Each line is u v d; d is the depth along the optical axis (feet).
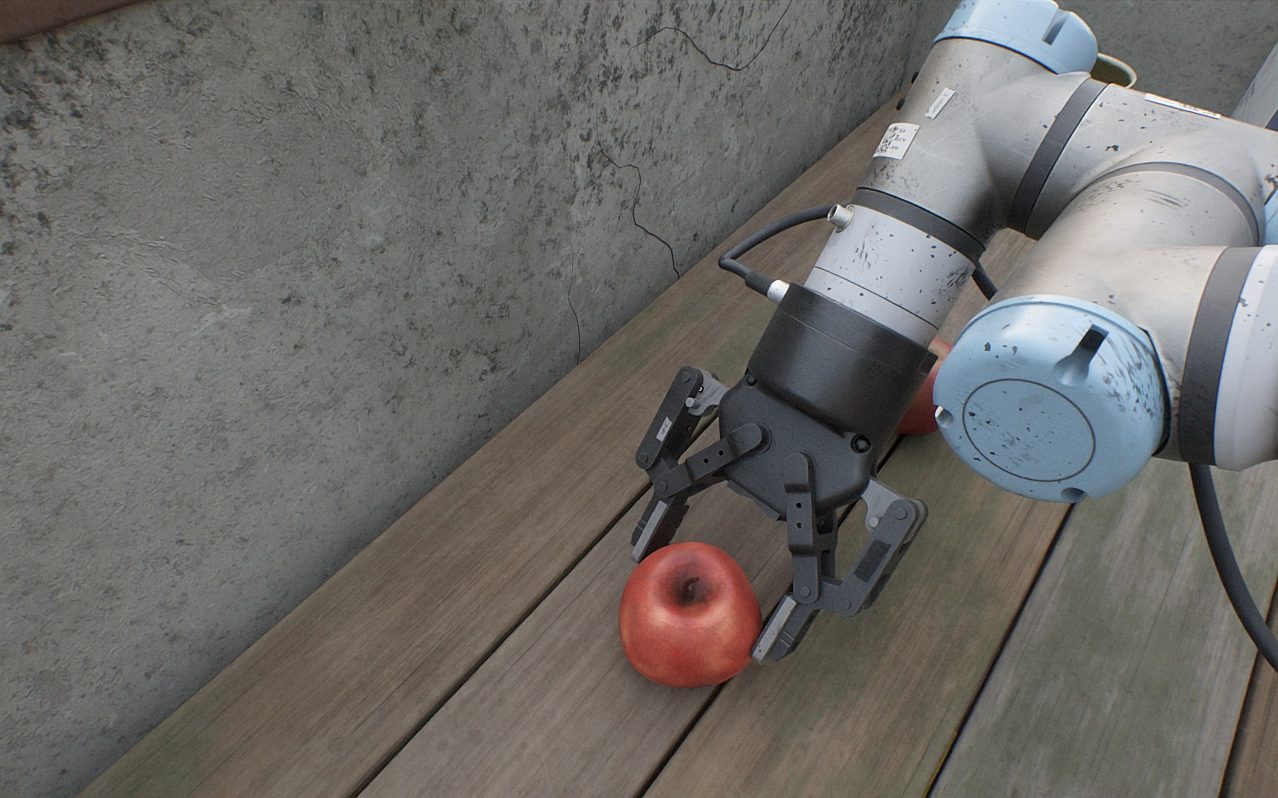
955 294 1.074
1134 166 0.870
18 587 1.072
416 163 1.271
